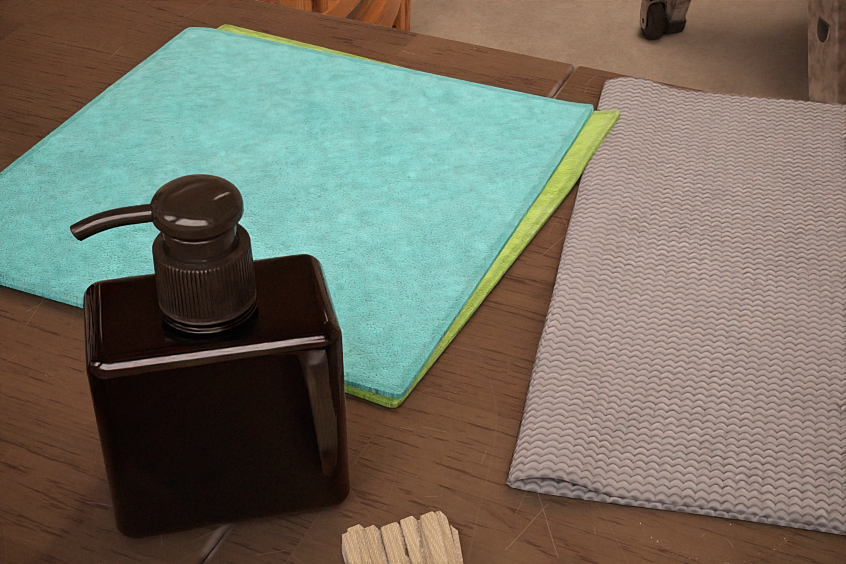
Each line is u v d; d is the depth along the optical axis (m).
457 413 0.529
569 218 0.633
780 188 0.649
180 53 0.752
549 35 2.738
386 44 0.770
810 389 0.536
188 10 0.804
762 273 0.596
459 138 0.680
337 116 0.697
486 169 0.658
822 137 0.684
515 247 0.611
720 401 0.531
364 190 0.643
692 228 0.623
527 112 0.700
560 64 0.751
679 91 0.720
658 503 0.490
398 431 0.521
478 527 0.482
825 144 0.679
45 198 0.639
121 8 0.807
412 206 0.633
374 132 0.685
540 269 0.602
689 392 0.535
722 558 0.471
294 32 0.782
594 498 0.491
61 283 0.587
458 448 0.514
